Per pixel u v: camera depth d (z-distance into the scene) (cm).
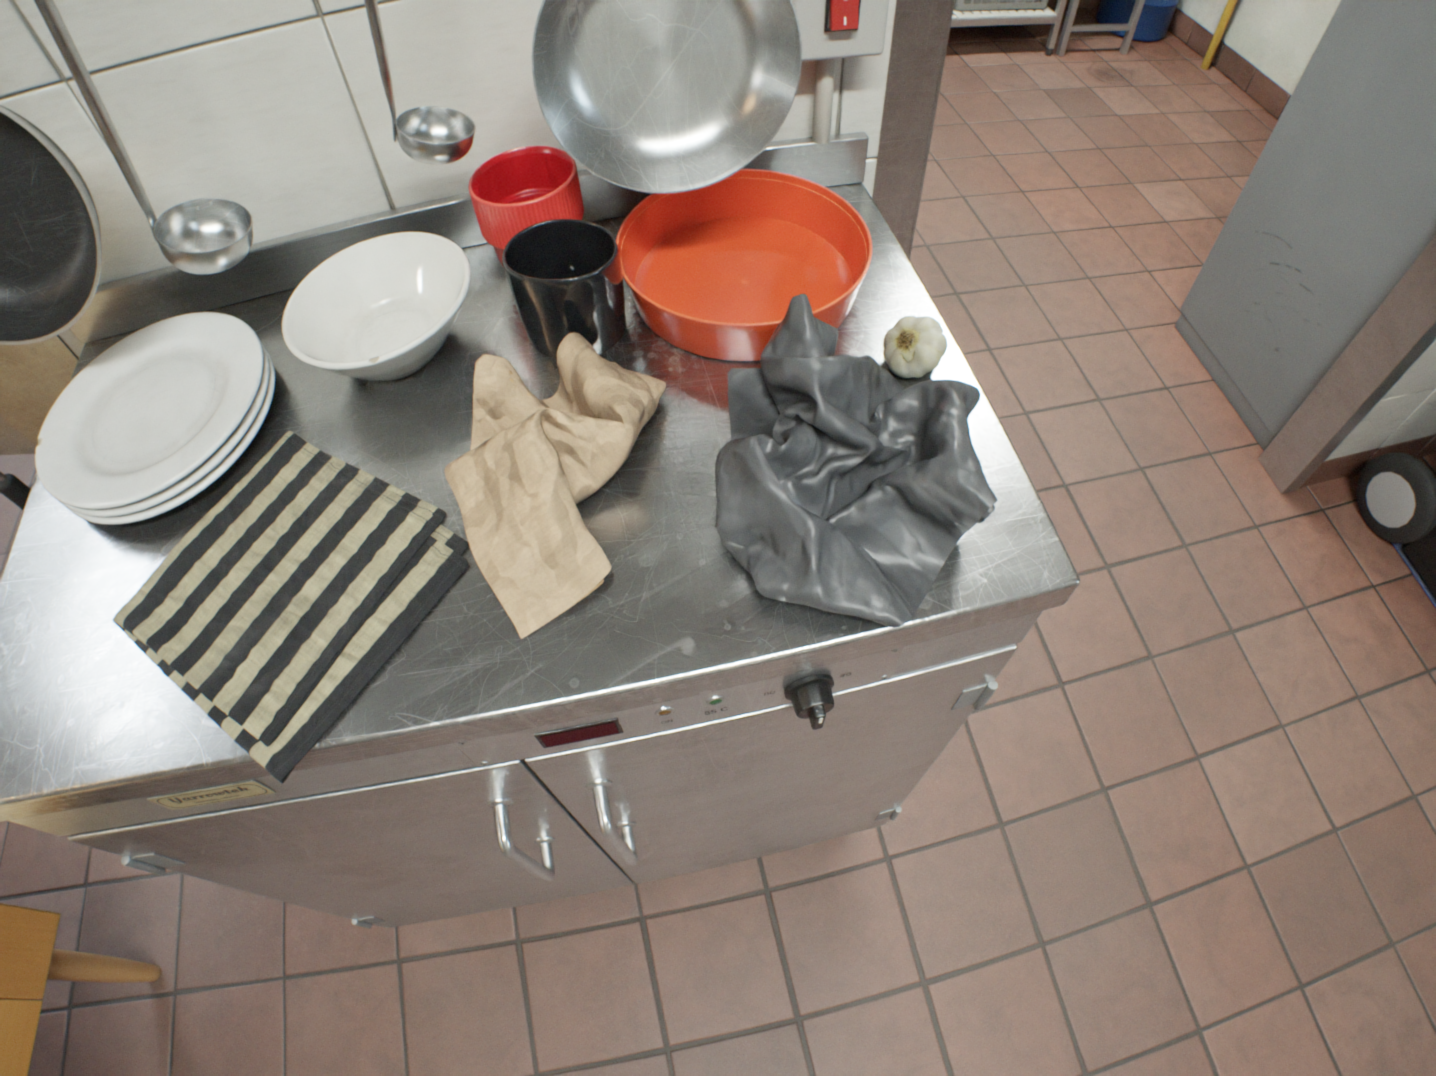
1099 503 158.4
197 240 51.9
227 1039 106.7
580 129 50.8
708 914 118.4
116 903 117.5
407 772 51.5
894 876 120.8
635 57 49.4
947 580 47.8
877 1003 110.1
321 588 47.9
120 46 46.0
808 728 61.0
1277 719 131.2
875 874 120.9
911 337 54.4
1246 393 166.7
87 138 50.3
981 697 64.6
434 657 45.8
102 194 54.0
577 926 117.5
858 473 48.8
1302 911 112.7
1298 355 148.7
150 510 50.1
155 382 55.6
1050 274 198.5
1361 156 122.3
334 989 111.4
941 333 54.1
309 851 63.1
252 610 47.1
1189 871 117.8
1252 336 160.8
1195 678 136.5
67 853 121.9
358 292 59.6
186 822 51.4
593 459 48.5
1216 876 117.1
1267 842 119.3
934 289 194.7
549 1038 108.2
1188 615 143.6
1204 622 142.6
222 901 118.4
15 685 44.8
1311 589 145.5
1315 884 114.8
